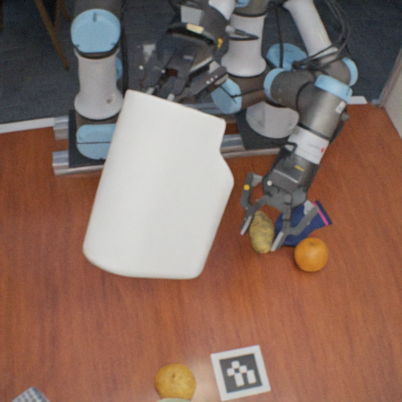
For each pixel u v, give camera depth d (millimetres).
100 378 801
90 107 799
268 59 972
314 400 805
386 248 1009
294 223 1020
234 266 958
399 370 843
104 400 778
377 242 1016
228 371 830
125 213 500
